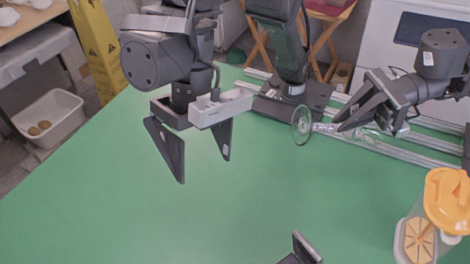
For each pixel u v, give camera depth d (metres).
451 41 0.534
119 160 0.843
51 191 0.787
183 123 0.429
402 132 0.624
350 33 2.315
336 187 0.759
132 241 0.692
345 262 0.642
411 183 0.756
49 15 1.680
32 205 0.763
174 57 0.366
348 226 0.693
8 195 0.785
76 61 2.613
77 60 2.619
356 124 0.617
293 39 0.693
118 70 1.771
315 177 0.781
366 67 2.082
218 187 0.774
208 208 0.738
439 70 0.552
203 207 0.740
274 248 0.668
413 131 0.863
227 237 0.689
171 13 0.376
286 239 0.680
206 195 0.761
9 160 2.036
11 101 2.145
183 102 0.448
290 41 0.690
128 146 0.874
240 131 0.892
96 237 0.701
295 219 0.710
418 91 0.580
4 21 1.565
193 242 0.685
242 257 0.659
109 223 0.723
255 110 0.908
